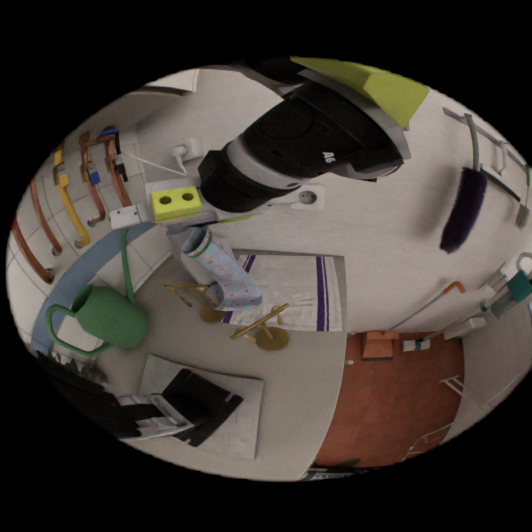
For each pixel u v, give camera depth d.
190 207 0.084
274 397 0.188
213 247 0.204
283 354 0.261
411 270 0.477
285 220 0.417
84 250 0.204
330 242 0.453
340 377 0.214
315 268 0.440
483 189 0.125
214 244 0.205
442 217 0.292
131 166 0.239
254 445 0.083
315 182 0.313
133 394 0.068
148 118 0.118
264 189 0.083
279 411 0.163
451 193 0.227
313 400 0.180
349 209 0.355
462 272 0.418
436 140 0.126
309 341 0.280
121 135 0.118
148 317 0.313
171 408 0.098
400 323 0.778
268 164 0.070
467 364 0.556
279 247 0.503
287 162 0.060
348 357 0.931
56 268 0.124
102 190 0.196
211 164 0.065
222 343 0.278
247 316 0.330
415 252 0.412
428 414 0.320
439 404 0.364
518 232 0.164
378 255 0.456
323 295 0.367
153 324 0.303
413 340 0.910
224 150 0.064
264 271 0.438
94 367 0.150
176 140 0.221
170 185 0.089
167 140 0.215
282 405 0.174
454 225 0.234
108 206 0.239
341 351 0.257
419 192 0.263
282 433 0.118
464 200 0.179
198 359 0.245
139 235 0.378
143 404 0.062
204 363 0.240
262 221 0.431
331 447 0.280
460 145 0.098
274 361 0.249
